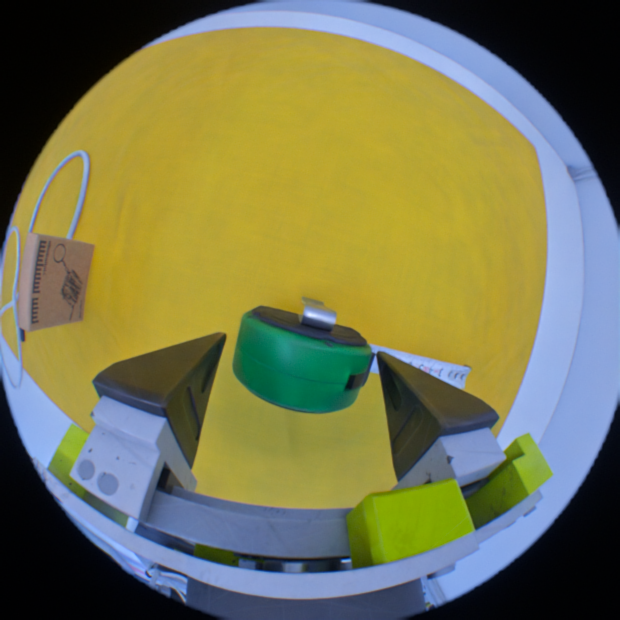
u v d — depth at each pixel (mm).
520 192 159
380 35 122
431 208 152
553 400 201
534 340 178
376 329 157
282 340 80
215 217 140
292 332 84
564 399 193
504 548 128
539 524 101
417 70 133
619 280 98
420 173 148
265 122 134
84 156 106
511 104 146
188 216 138
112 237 131
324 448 164
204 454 157
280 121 135
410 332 160
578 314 192
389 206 149
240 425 156
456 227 155
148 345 144
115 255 134
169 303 143
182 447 52
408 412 71
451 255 157
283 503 169
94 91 86
